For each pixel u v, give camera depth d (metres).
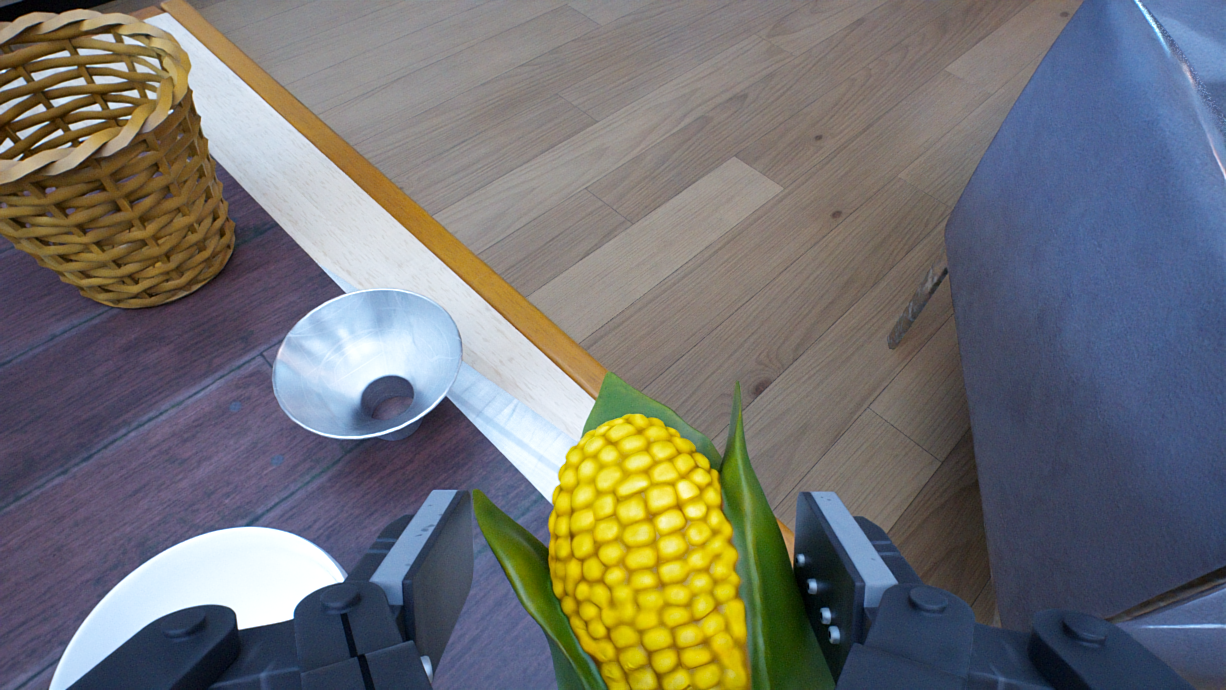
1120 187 0.681
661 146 1.700
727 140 1.729
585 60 1.901
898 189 1.656
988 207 0.971
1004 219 0.914
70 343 0.390
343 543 0.332
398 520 0.132
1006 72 1.989
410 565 0.108
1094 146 0.738
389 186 0.484
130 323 0.400
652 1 2.108
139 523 0.332
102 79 0.536
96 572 0.318
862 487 1.188
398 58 1.855
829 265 1.495
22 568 0.317
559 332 0.418
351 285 0.429
